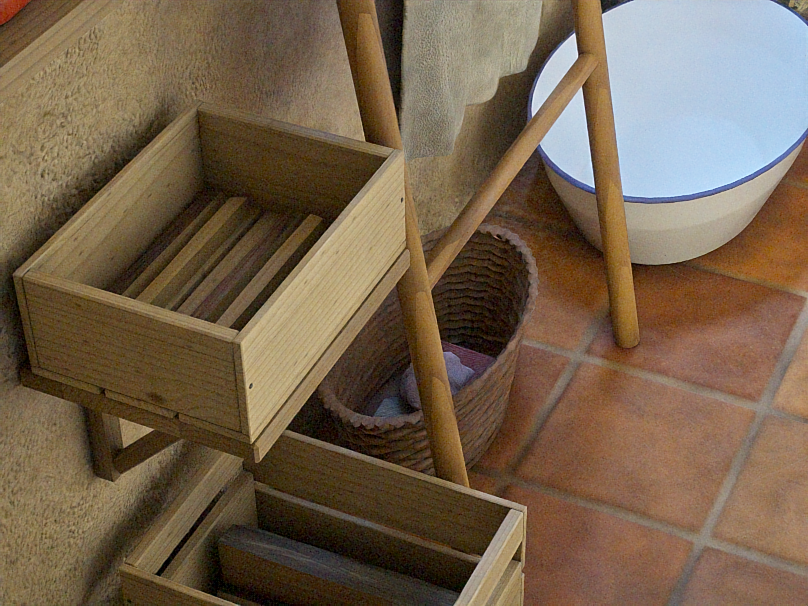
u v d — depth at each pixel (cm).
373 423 195.2
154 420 148.5
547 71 253.0
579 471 212.8
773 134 263.7
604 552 202.3
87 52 151.1
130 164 157.8
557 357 229.6
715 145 267.2
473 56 182.0
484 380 201.1
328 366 154.3
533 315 236.5
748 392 223.6
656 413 220.7
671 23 270.8
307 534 198.0
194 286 160.8
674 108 273.6
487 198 184.0
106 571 181.6
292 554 185.1
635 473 212.4
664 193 257.5
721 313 236.2
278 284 158.7
